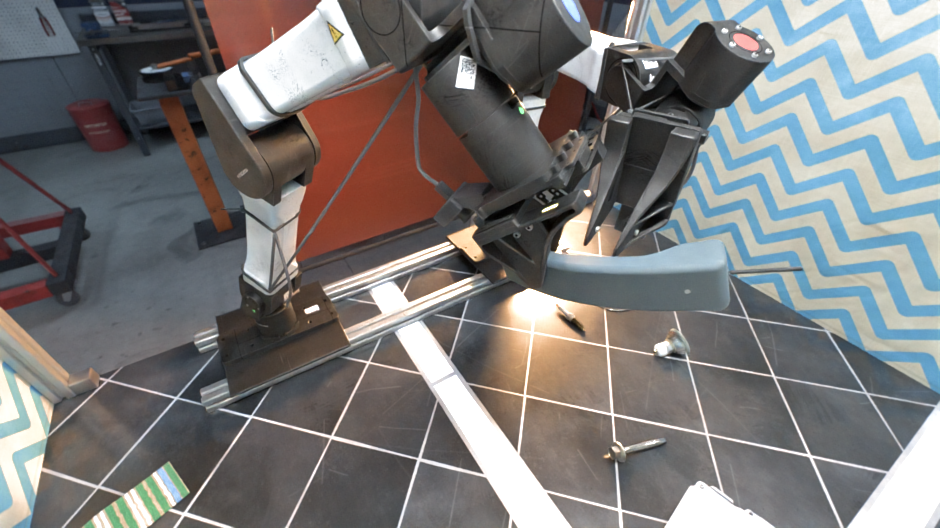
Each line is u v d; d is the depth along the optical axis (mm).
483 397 655
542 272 357
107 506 526
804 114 698
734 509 497
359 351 727
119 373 688
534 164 308
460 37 289
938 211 599
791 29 676
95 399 649
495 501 534
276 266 560
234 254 2373
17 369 584
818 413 636
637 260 311
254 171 415
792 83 698
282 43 335
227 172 436
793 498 539
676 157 346
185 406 640
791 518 520
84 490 542
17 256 2053
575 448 590
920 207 614
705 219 912
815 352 731
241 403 645
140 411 633
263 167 413
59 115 3507
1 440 515
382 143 1687
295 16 1281
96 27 2800
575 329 771
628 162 396
